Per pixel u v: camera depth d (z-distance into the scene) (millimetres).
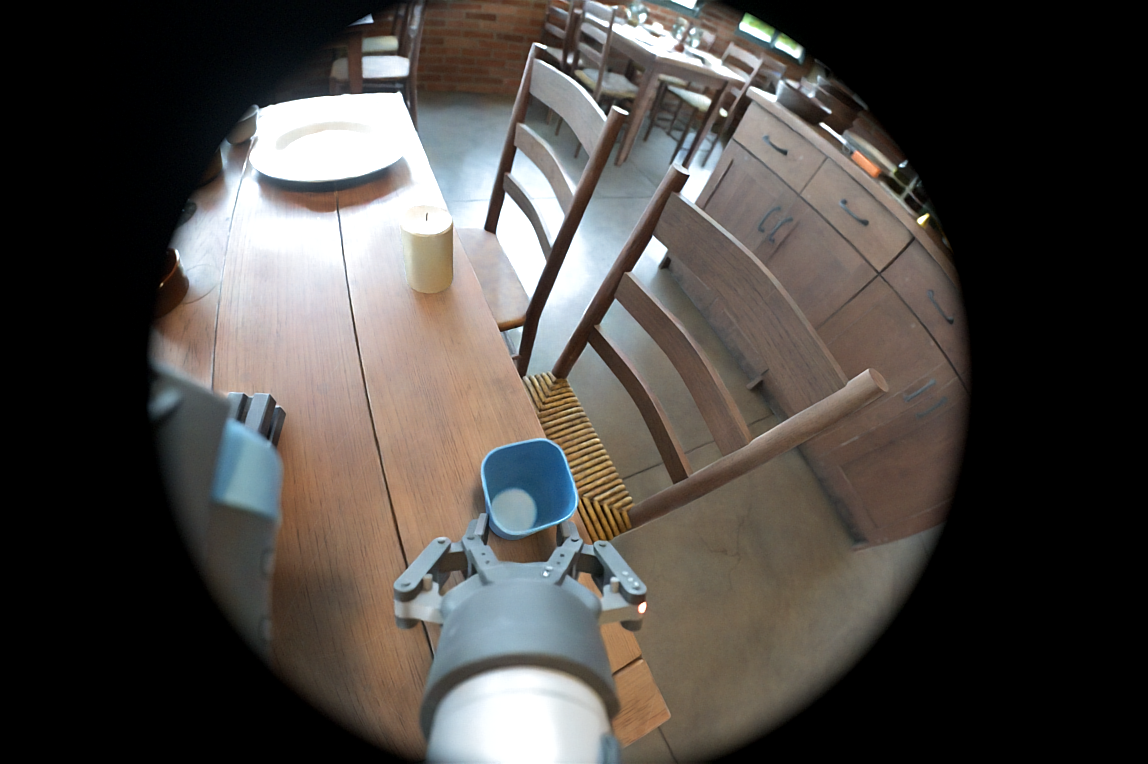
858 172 928
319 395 347
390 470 327
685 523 1159
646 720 263
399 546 296
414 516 311
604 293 600
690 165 2808
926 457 950
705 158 2803
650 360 1512
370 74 1480
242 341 355
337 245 459
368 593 270
